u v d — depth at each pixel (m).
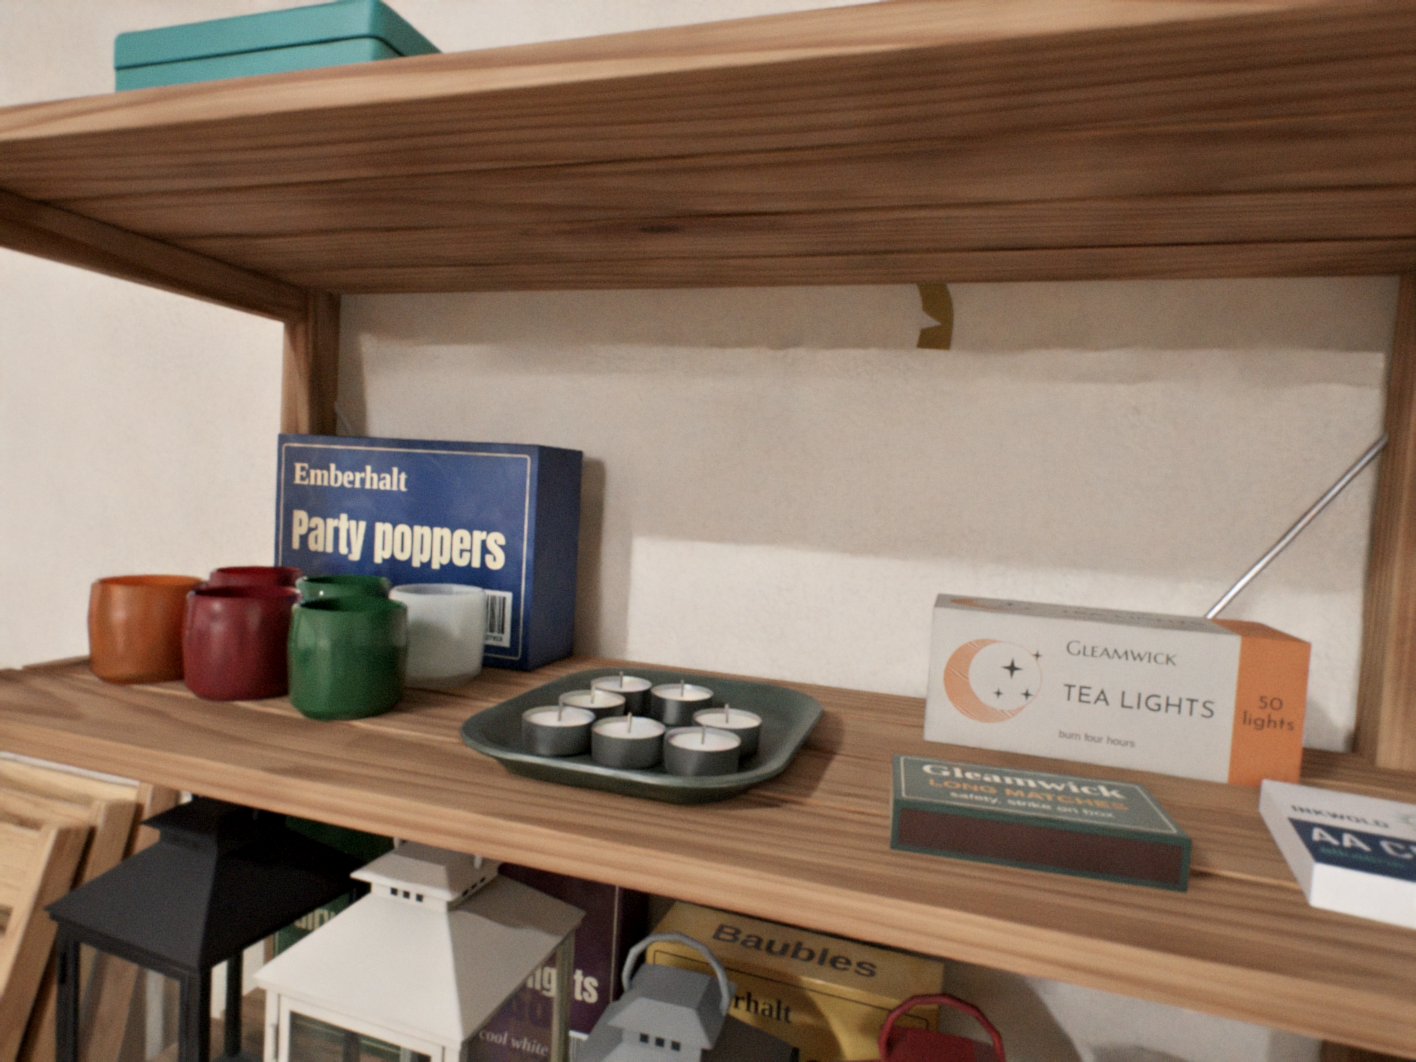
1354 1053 0.504
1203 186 0.388
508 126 0.367
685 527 0.675
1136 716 0.459
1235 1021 0.566
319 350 0.732
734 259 0.558
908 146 0.365
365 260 0.618
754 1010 0.579
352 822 0.367
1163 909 0.300
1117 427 0.576
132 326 0.850
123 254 0.571
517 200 0.465
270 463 0.802
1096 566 0.583
